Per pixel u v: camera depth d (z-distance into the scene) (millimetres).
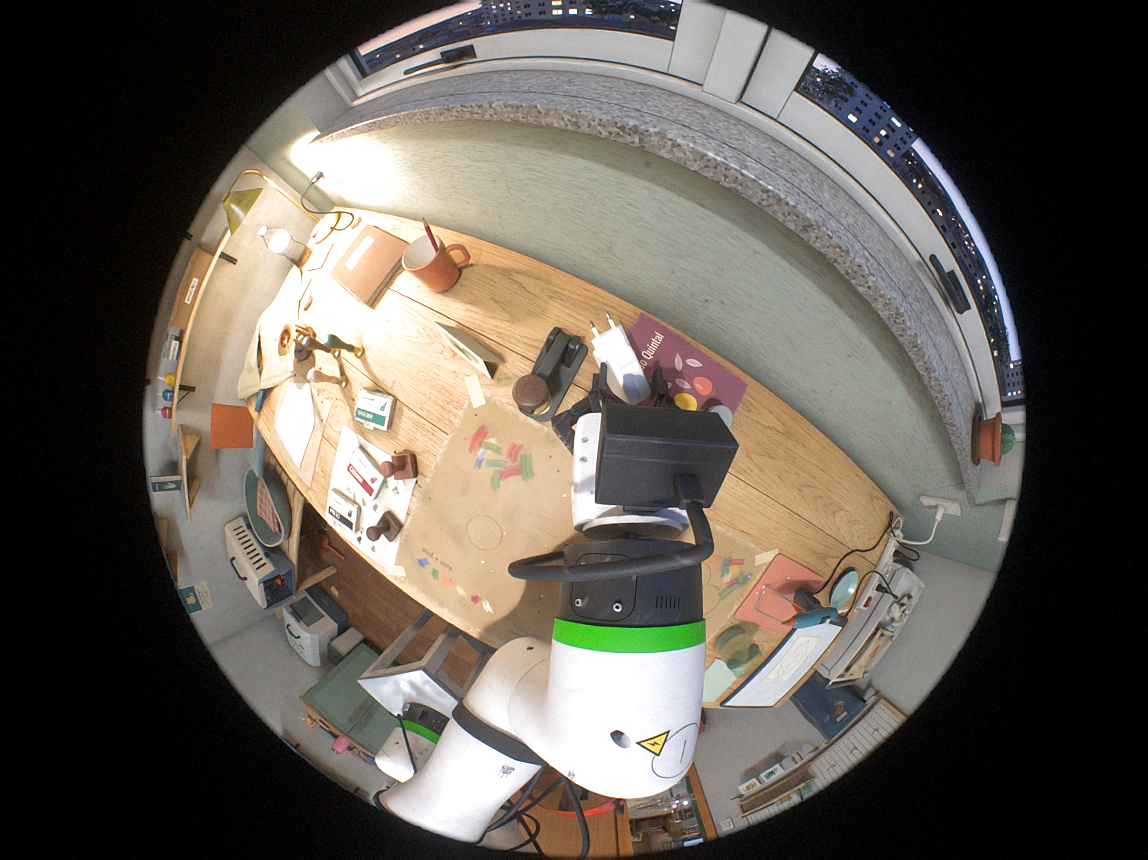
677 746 75
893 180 62
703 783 442
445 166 256
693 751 77
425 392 415
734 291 280
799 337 274
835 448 409
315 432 413
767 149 117
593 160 193
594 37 73
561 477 409
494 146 204
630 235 285
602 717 89
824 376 300
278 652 566
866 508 404
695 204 194
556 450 411
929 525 326
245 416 526
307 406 413
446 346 418
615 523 171
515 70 124
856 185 103
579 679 108
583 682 106
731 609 399
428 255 382
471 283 422
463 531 406
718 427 130
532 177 246
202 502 340
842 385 285
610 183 216
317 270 429
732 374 400
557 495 408
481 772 87
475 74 125
